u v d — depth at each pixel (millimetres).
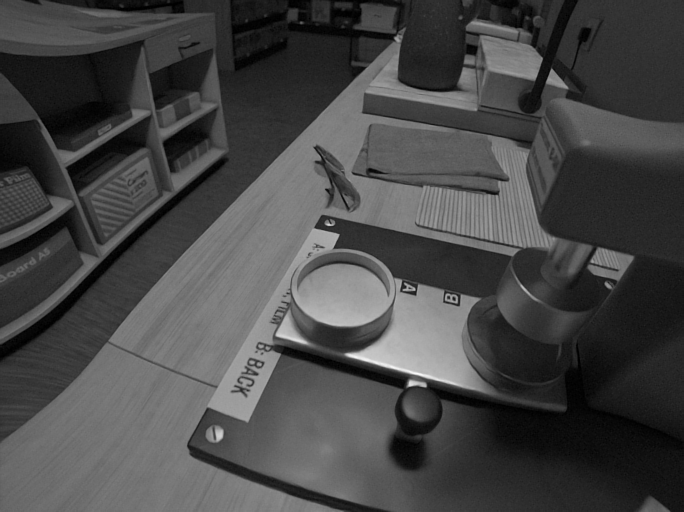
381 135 573
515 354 241
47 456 204
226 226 387
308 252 346
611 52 826
